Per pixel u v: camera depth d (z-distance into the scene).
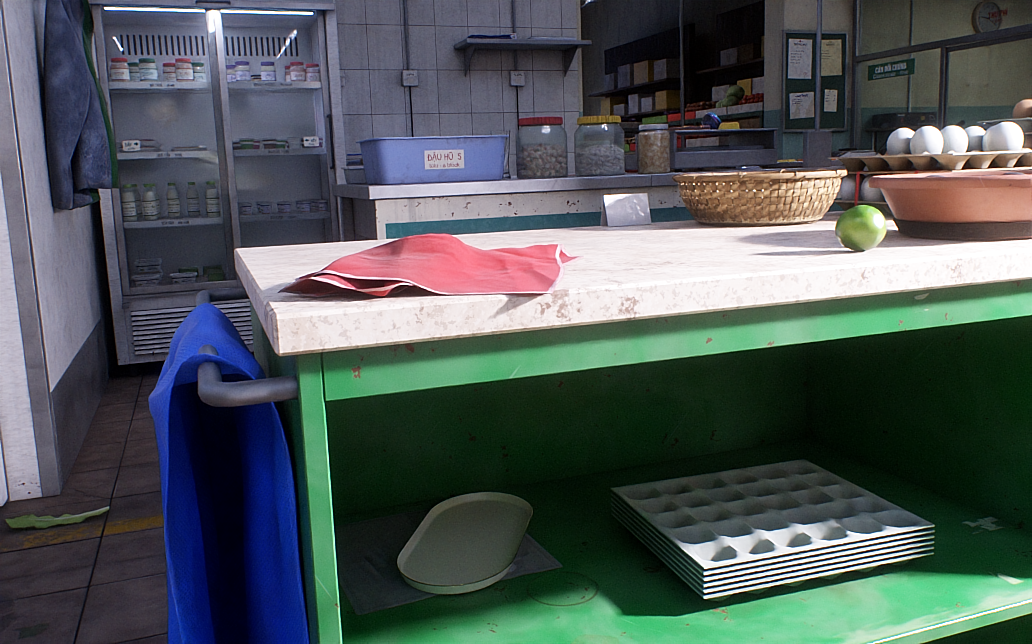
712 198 1.310
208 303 0.996
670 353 0.740
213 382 0.638
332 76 4.245
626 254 0.932
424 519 1.221
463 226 2.612
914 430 1.319
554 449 1.396
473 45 4.994
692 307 0.724
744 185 1.210
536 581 1.059
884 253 0.852
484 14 5.184
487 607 1.000
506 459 1.369
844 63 6.095
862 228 0.852
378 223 2.524
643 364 1.431
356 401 1.274
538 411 1.377
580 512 1.265
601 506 1.284
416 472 1.321
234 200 4.173
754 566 0.987
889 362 1.355
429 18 5.076
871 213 0.855
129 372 4.164
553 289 0.679
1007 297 0.865
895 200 0.989
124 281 4.055
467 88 5.209
